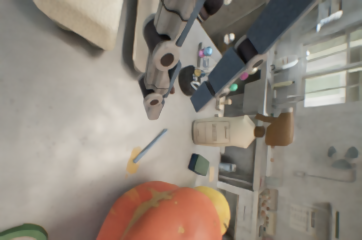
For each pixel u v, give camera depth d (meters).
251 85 1.596
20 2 0.172
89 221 0.240
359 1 1.373
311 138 1.500
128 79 0.285
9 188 0.171
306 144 1.523
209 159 0.564
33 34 0.182
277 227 1.614
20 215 0.179
